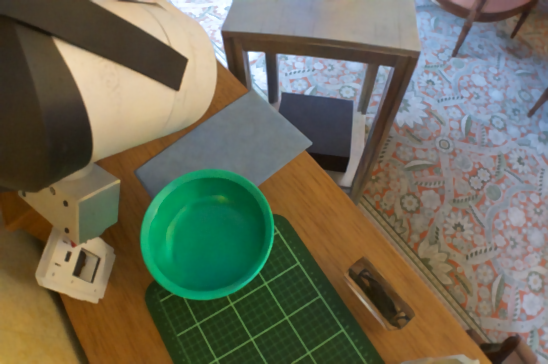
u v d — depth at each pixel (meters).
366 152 0.908
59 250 0.334
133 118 0.177
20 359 0.297
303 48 0.640
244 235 0.444
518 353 0.445
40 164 0.136
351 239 0.444
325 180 0.487
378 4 0.649
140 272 0.442
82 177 0.306
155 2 0.204
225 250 0.436
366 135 1.411
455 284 1.103
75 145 0.147
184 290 0.370
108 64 0.151
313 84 1.559
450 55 1.610
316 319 0.399
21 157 0.129
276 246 0.445
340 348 0.381
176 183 0.432
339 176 1.165
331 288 0.415
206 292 0.368
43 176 0.142
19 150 0.127
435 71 1.561
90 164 0.311
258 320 0.403
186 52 0.201
